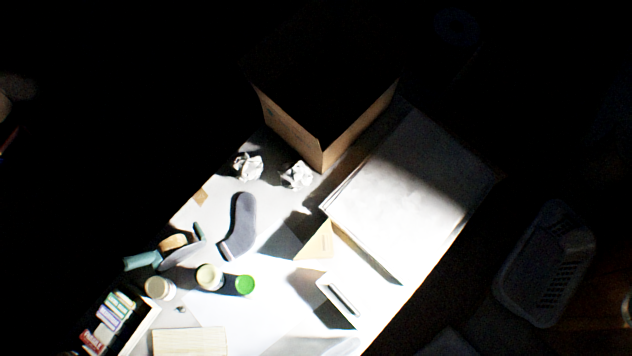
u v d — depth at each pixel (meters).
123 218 2.253
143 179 2.314
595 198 2.246
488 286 2.115
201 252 1.451
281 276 1.425
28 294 2.112
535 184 2.286
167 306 1.395
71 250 2.197
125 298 1.340
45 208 2.265
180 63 2.530
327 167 1.507
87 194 2.295
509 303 1.828
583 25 2.628
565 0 2.695
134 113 2.437
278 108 1.263
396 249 1.413
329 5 2.643
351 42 1.461
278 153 1.554
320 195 1.507
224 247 1.447
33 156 2.293
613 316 1.401
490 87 2.081
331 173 1.530
